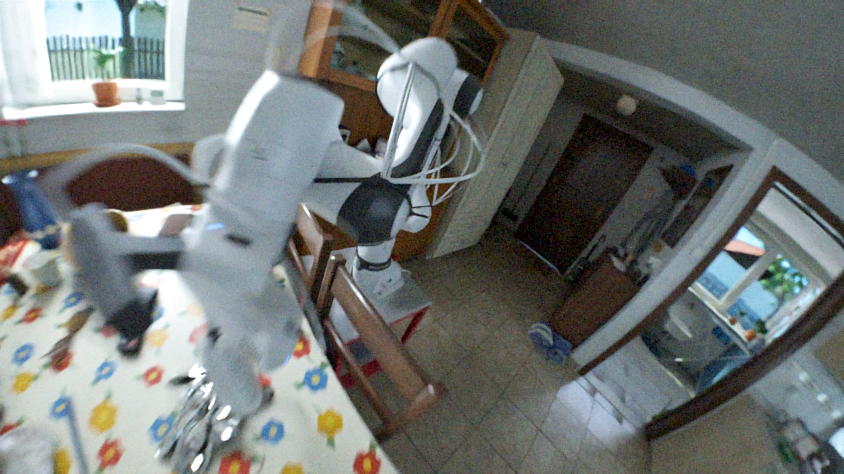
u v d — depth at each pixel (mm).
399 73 302
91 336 239
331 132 196
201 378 302
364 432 354
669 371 1938
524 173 3175
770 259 1294
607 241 2491
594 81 1600
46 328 186
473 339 1575
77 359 199
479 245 2806
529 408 1222
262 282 153
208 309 202
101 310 67
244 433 277
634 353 2030
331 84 1079
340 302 498
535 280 2591
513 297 2159
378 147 1375
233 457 242
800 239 891
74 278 280
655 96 982
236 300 177
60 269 257
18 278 168
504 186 2146
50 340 181
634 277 1379
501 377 1371
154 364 281
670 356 2207
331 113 182
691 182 1314
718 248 833
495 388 1290
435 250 2047
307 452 295
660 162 1876
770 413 505
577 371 1578
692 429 875
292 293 545
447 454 904
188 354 328
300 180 188
